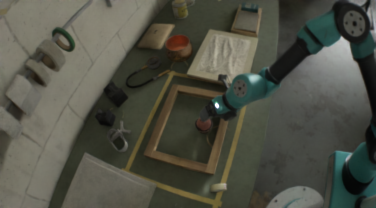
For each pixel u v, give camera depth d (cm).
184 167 74.2
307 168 145.3
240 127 82.1
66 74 74.9
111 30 96.0
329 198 62.5
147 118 89.0
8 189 47.4
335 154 70.7
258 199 138.8
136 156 79.9
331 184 65.4
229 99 64.1
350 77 187.6
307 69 199.6
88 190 71.2
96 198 69.3
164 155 76.6
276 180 144.7
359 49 39.8
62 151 78.9
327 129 160.4
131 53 113.4
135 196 69.3
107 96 93.3
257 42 107.7
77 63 79.8
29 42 52.5
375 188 56.7
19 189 53.3
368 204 48.3
